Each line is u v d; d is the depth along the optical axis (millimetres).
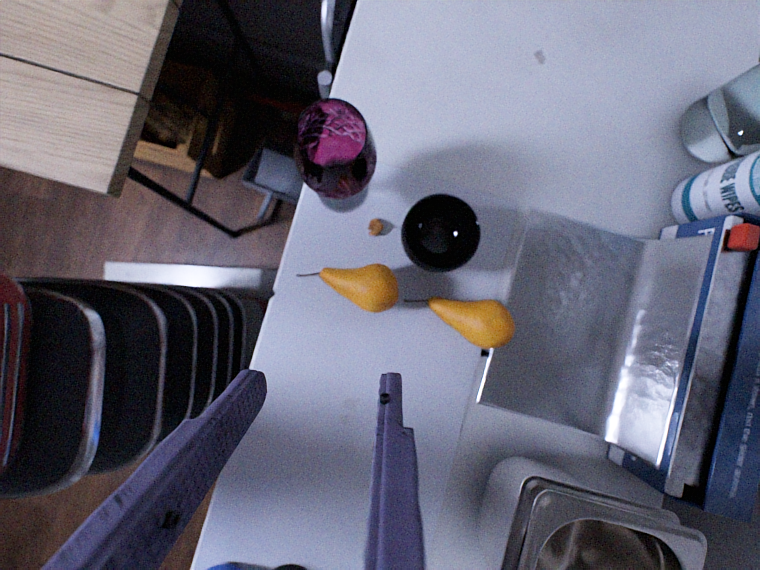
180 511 101
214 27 964
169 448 108
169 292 598
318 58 974
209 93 943
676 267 360
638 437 347
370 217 384
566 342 388
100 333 438
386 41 396
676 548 240
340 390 373
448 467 375
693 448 306
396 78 394
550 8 406
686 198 380
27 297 389
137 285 596
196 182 813
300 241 379
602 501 261
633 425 355
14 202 1086
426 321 381
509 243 391
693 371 309
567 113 401
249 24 913
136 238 1097
